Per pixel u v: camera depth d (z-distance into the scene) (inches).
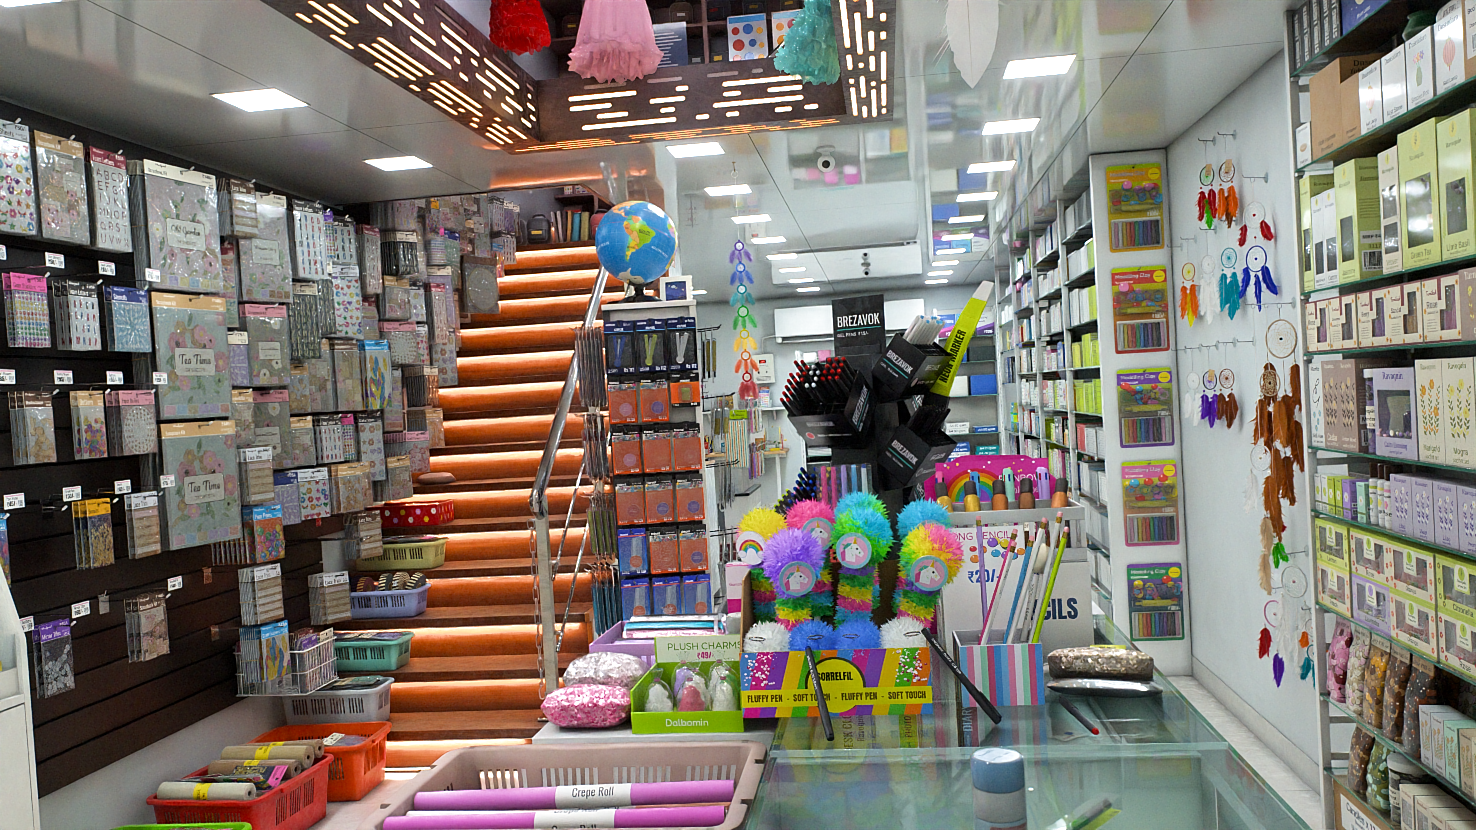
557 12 337.91
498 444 215.21
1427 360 94.31
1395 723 104.73
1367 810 113.18
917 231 277.43
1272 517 134.98
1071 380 241.59
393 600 183.63
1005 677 59.98
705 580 157.25
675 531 157.00
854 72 133.80
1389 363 108.24
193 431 141.71
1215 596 176.99
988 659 60.03
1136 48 131.46
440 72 123.99
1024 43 126.84
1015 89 146.79
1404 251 97.13
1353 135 106.17
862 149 178.08
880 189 215.19
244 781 137.08
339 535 192.53
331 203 196.16
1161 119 169.56
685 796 52.65
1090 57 134.05
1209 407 168.10
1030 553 61.02
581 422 222.17
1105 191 192.70
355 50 114.85
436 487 207.47
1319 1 112.58
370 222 200.22
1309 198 118.01
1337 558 115.59
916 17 115.60
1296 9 120.51
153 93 125.88
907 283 417.89
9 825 99.33
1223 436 167.91
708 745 59.08
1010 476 79.16
